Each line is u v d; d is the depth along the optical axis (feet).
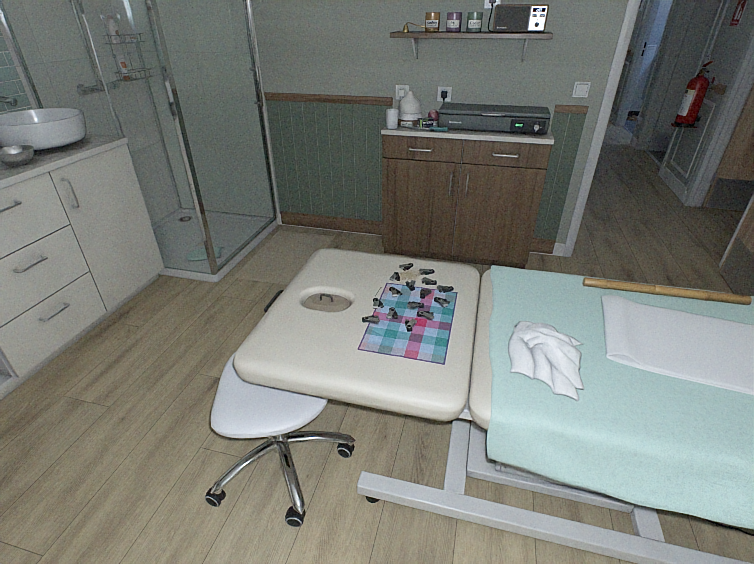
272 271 9.162
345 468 5.264
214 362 6.848
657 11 17.588
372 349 4.053
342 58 8.732
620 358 3.864
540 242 9.648
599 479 3.303
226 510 4.833
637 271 9.106
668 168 13.565
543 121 7.585
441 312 4.535
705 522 4.690
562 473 3.375
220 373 6.642
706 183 11.640
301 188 10.493
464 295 4.806
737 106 10.602
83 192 6.806
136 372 6.670
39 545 4.530
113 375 6.619
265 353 4.021
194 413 5.990
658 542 4.254
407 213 8.954
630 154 16.210
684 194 12.227
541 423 3.345
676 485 3.140
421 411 3.608
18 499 4.955
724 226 10.922
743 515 2.983
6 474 5.222
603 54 7.600
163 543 4.539
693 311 4.511
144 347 7.160
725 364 3.811
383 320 4.425
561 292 4.823
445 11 7.868
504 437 3.440
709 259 9.516
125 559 4.410
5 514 4.809
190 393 6.301
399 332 4.261
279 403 4.364
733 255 8.535
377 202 10.170
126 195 7.634
